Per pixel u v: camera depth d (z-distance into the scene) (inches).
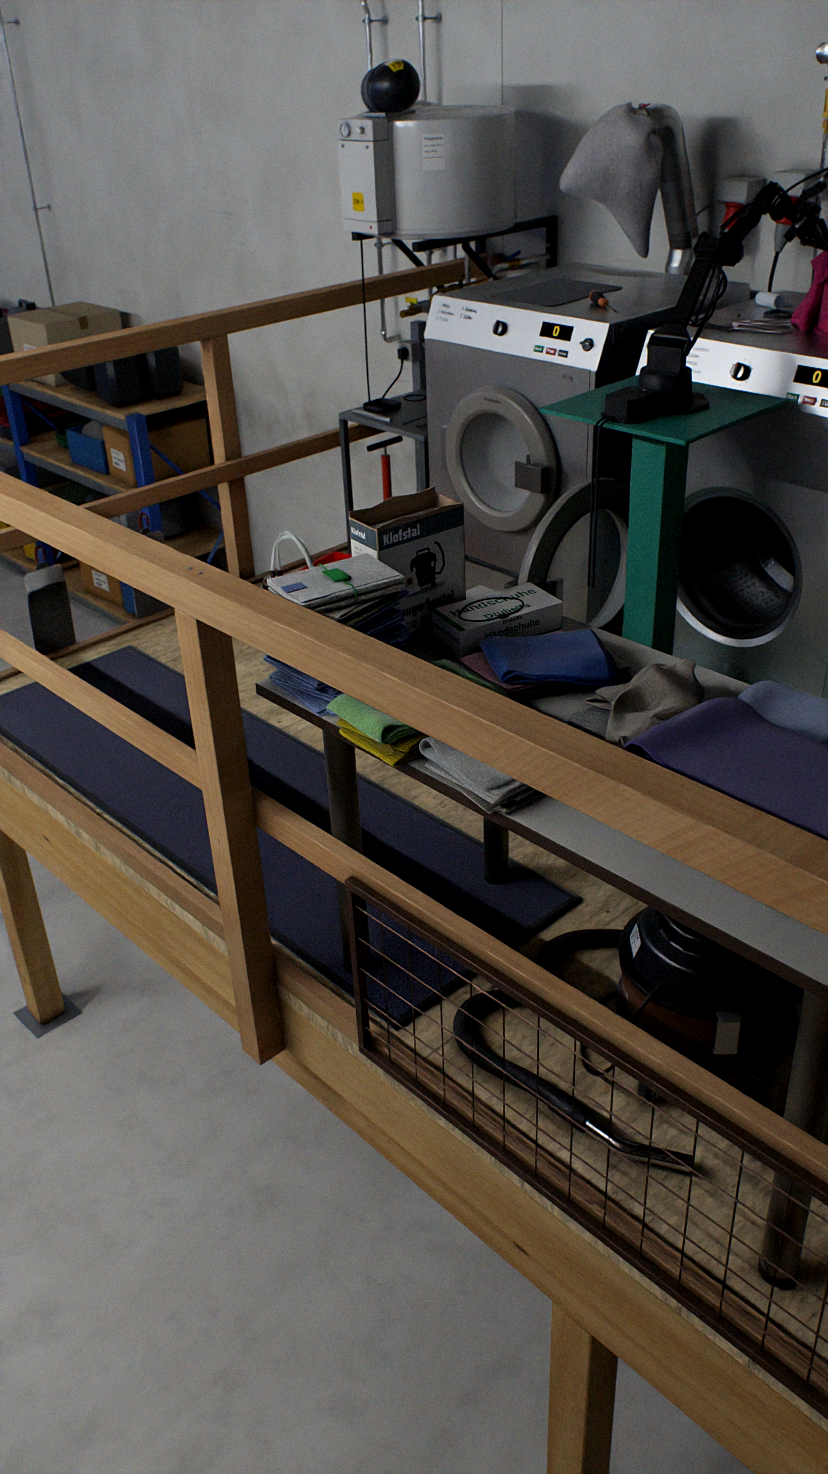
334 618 82.61
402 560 91.85
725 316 133.57
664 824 57.05
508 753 63.62
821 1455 71.38
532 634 94.30
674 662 90.77
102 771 132.63
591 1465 100.54
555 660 87.38
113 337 148.58
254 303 162.72
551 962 101.72
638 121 144.14
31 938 164.84
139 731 103.81
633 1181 83.72
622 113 144.56
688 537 137.25
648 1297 78.67
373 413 168.47
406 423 164.08
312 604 82.22
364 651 71.68
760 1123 64.44
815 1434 71.03
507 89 176.40
